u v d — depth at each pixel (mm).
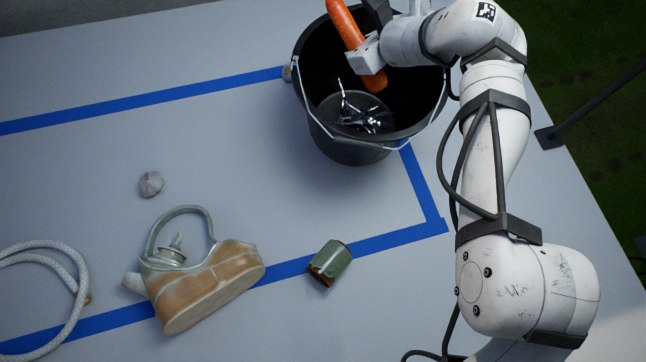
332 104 1112
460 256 409
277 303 936
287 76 1115
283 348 904
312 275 956
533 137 1141
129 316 904
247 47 1176
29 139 1031
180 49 1157
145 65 1131
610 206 1909
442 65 580
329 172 1059
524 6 2305
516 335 360
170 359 880
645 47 2262
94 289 919
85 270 905
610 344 959
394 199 1046
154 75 1122
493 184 399
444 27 519
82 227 964
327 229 1006
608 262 1029
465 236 402
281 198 1025
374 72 679
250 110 1106
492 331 359
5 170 999
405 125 1040
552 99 2097
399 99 1069
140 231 971
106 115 1069
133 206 991
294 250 982
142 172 1022
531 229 378
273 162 1057
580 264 370
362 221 1019
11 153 1015
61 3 1253
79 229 962
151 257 890
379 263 986
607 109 2091
